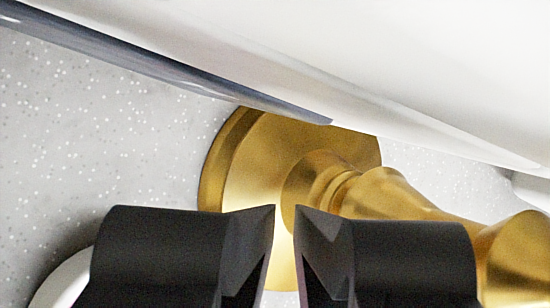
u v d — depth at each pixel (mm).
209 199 264
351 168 277
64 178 233
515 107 72
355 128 190
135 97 245
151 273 107
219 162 264
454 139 129
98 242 108
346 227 118
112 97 239
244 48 94
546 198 367
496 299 202
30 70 221
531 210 212
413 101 93
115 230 110
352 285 111
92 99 235
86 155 236
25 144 223
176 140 258
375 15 52
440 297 110
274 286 282
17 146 221
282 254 279
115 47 145
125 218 112
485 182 387
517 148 111
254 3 60
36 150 225
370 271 110
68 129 231
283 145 271
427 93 81
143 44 134
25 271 228
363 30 57
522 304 201
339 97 118
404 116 117
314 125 281
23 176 224
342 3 50
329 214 168
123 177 246
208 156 266
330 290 129
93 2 94
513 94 65
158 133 253
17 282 227
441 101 84
